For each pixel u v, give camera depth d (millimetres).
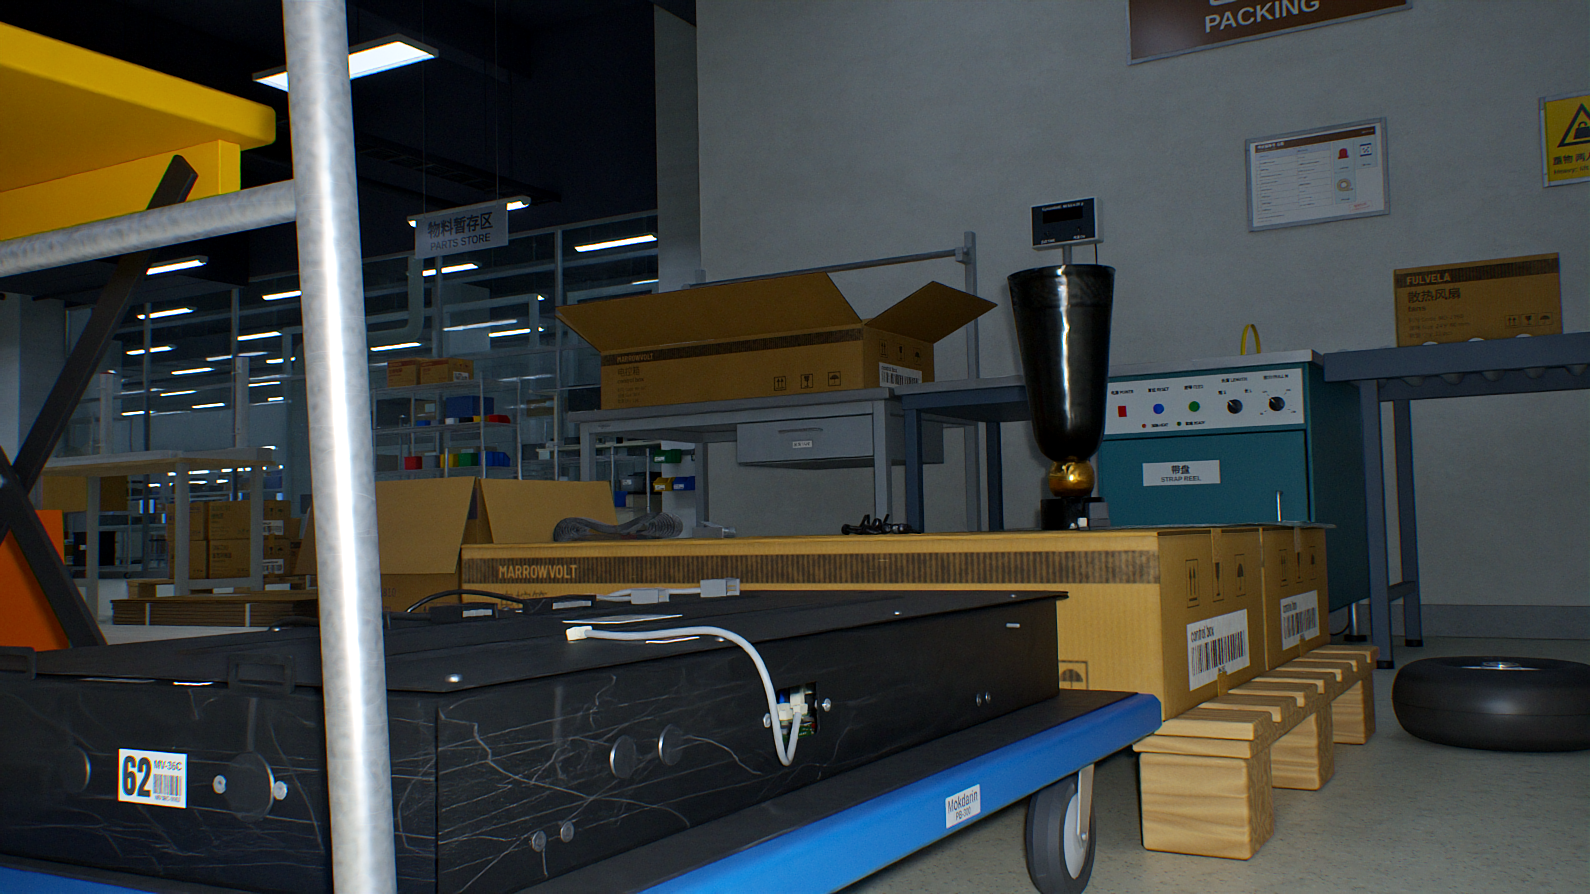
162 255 14494
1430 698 2166
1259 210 4542
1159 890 1355
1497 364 3215
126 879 711
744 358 4403
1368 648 2281
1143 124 4760
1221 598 1716
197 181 1333
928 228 5163
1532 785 1857
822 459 4247
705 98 5713
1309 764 1838
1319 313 4438
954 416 4355
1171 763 1505
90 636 1330
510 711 661
